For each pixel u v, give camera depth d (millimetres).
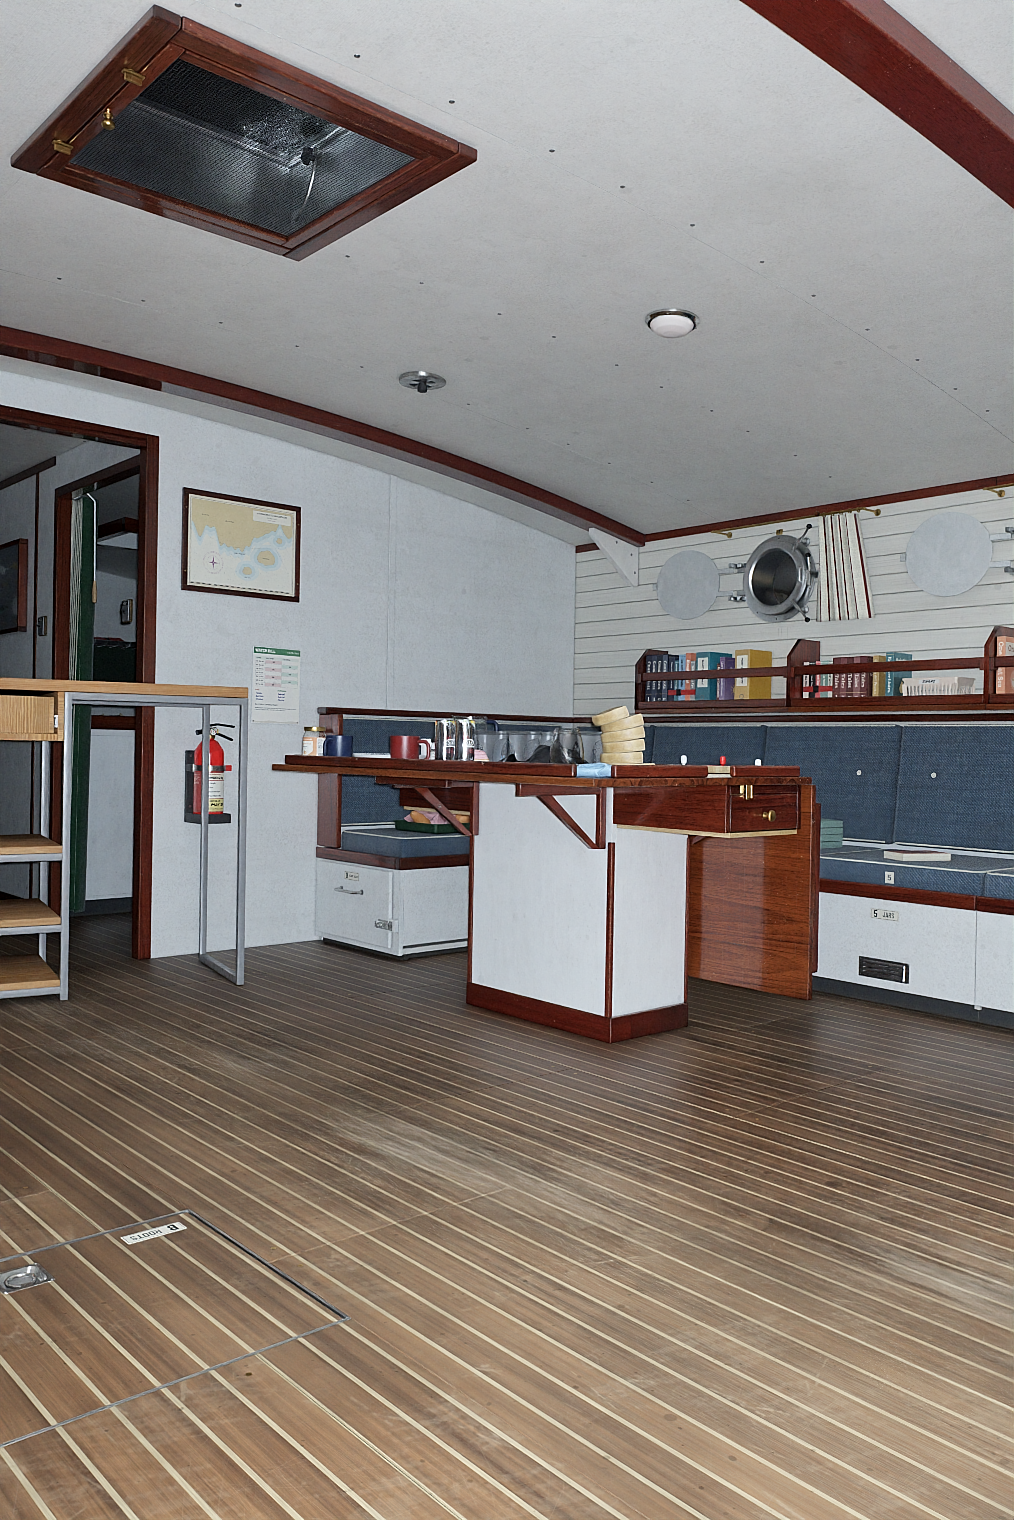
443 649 5217
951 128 2184
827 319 3179
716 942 3376
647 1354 1564
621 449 4393
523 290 3134
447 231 2811
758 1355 1566
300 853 4748
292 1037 3210
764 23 1988
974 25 1974
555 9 1963
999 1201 2123
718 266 2925
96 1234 1909
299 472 4717
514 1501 1254
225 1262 1819
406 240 2867
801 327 3242
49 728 3575
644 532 5379
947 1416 1430
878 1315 1684
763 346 3388
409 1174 2203
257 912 4624
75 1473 1288
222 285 3178
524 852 3475
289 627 4698
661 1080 2859
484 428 4319
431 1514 1230
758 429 4039
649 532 5368
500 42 2057
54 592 5088
